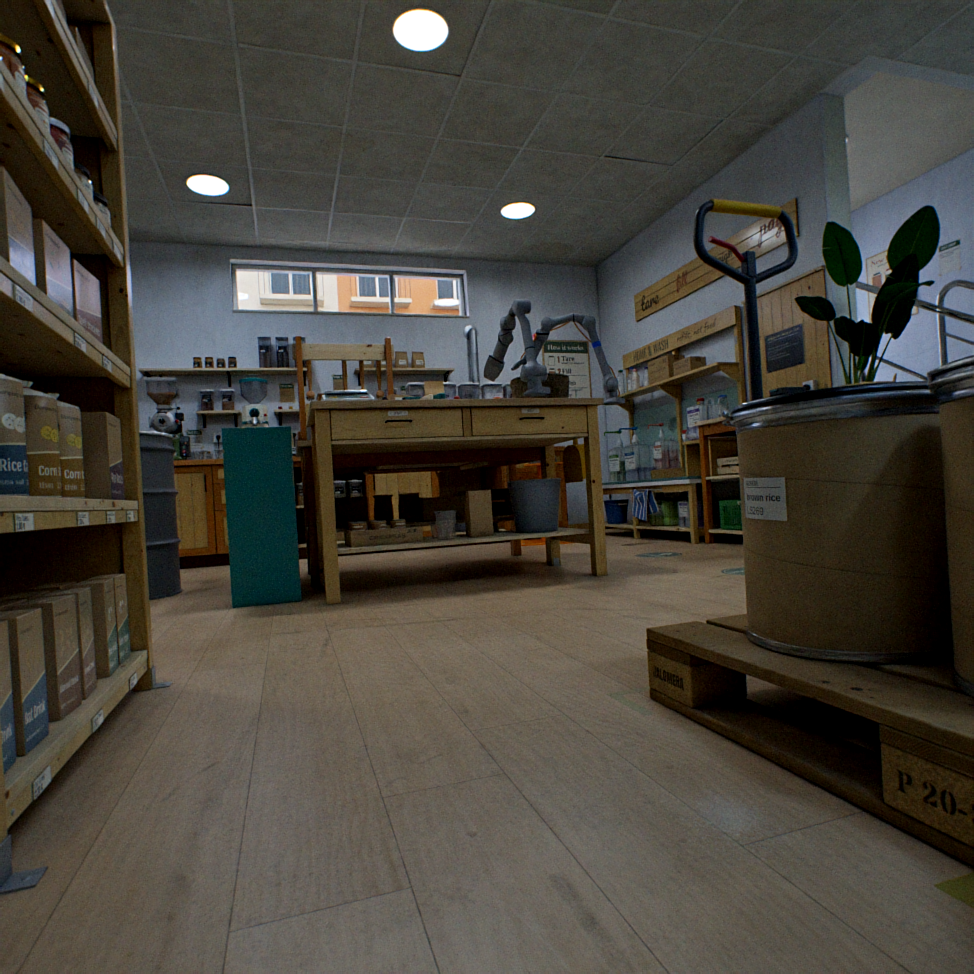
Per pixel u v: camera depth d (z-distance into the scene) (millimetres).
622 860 712
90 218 1269
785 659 975
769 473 1013
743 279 1725
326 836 803
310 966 576
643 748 1017
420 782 944
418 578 3414
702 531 4434
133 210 4762
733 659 1006
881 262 6971
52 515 974
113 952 610
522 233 5653
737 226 4546
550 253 6173
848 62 3532
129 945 618
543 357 6397
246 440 2772
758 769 915
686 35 3245
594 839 759
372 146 4107
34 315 950
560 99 3723
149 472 3184
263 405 5156
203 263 5450
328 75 3392
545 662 1576
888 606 914
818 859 689
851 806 795
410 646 1836
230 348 5508
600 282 6540
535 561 3911
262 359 5452
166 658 1851
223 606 2805
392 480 5253
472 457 3622
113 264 1518
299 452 3642
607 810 826
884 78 4862
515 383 3094
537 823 805
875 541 916
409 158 4282
